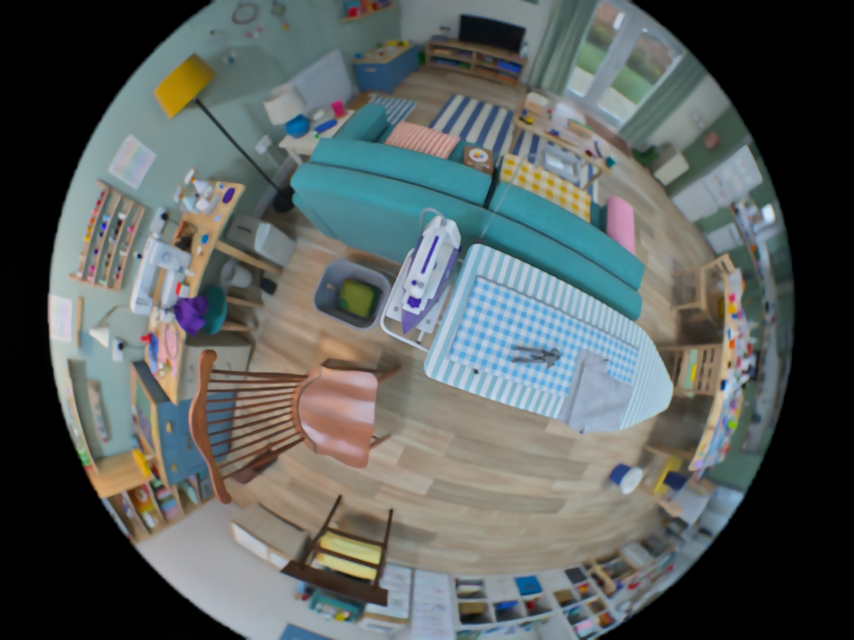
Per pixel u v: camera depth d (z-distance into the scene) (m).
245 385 1.438
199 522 0.699
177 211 0.788
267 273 1.540
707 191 0.917
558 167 1.524
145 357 0.732
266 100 0.733
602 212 1.106
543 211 0.685
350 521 1.294
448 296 1.498
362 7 0.667
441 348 0.572
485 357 0.565
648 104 0.924
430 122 1.695
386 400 1.425
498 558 1.202
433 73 1.834
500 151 1.640
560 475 1.318
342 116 1.084
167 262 0.637
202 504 0.925
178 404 0.724
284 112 0.801
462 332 0.572
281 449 0.797
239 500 1.283
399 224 0.828
